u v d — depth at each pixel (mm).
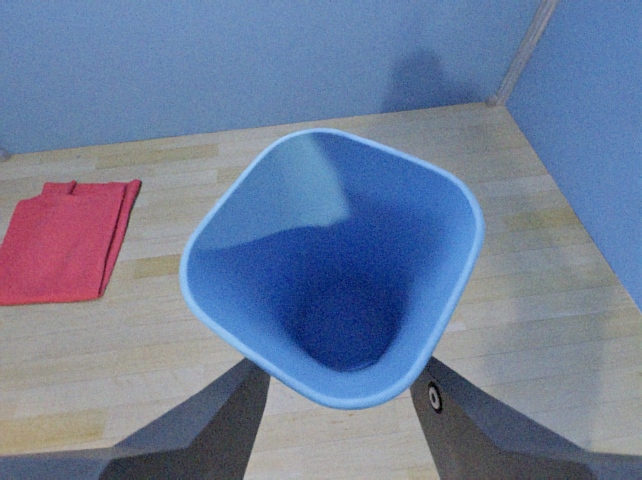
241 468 91
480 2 535
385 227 114
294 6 507
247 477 380
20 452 402
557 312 467
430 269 103
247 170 88
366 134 672
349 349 157
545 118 592
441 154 635
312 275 155
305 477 378
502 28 577
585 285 486
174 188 616
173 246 549
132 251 547
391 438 395
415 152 641
